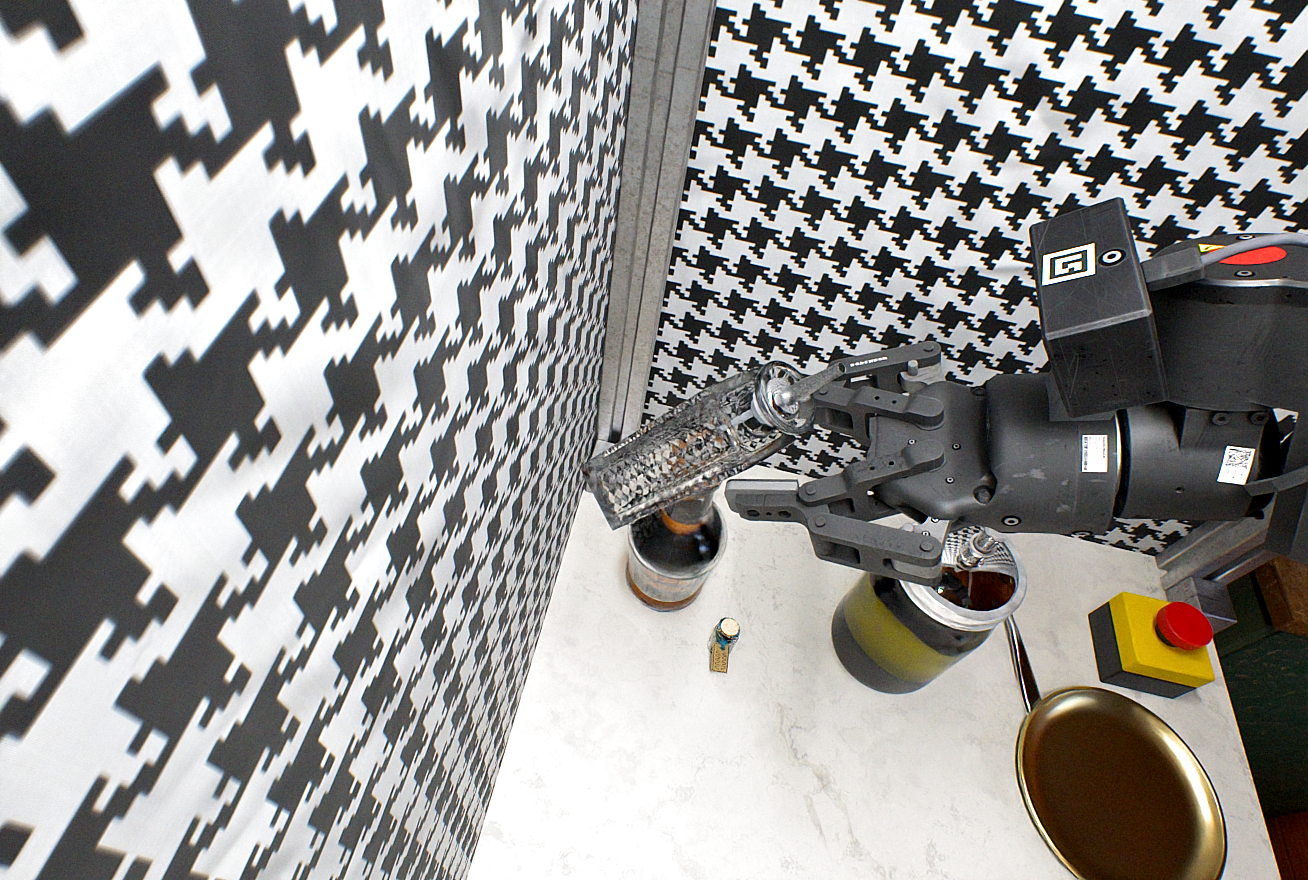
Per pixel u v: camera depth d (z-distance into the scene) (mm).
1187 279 260
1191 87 405
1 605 79
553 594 645
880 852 556
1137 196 458
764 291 574
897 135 457
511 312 272
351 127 128
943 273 530
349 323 145
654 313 562
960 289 538
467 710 368
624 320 575
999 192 474
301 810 178
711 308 599
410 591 226
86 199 78
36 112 70
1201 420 288
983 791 591
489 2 179
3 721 83
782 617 659
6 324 72
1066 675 660
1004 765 606
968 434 346
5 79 67
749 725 599
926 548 313
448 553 261
